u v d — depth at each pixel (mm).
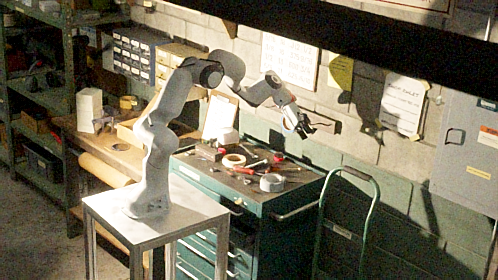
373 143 3151
